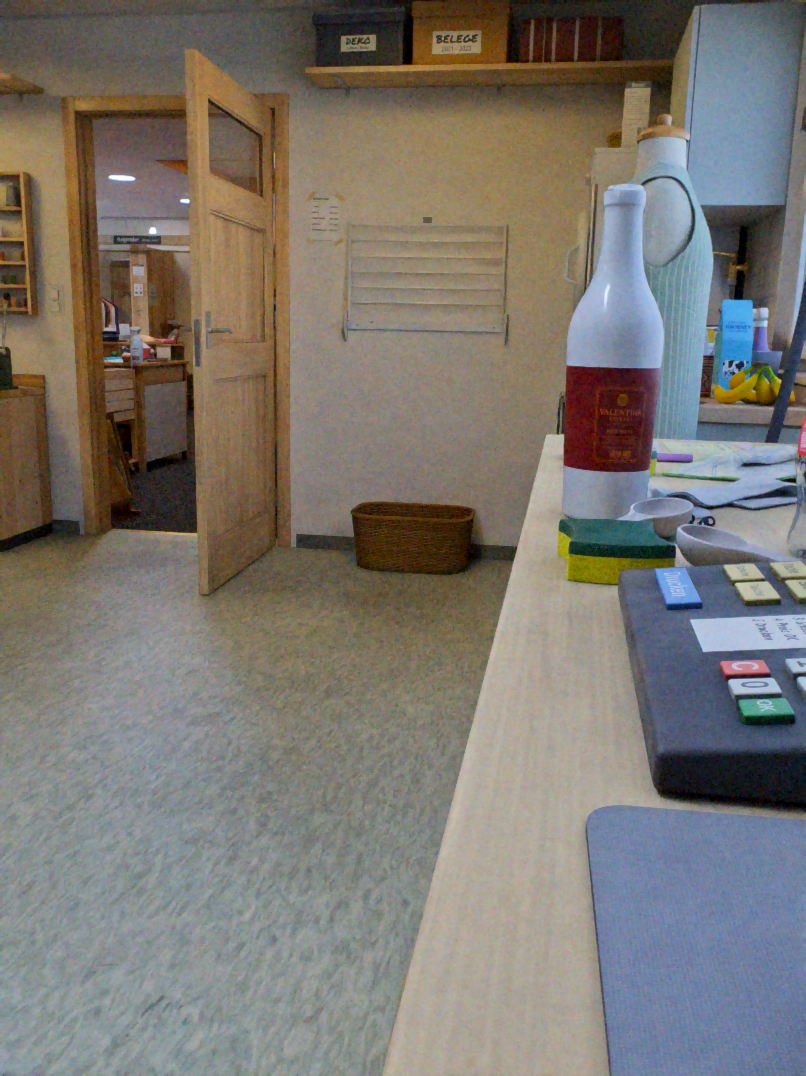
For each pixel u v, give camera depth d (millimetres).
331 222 4367
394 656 3175
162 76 4355
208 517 3770
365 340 4459
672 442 1489
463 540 4252
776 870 285
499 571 4348
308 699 2787
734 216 3223
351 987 1569
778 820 315
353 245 4375
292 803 2173
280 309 4481
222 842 2001
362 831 2059
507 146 4176
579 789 342
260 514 4471
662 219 1902
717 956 245
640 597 526
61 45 4400
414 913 1772
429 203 4281
